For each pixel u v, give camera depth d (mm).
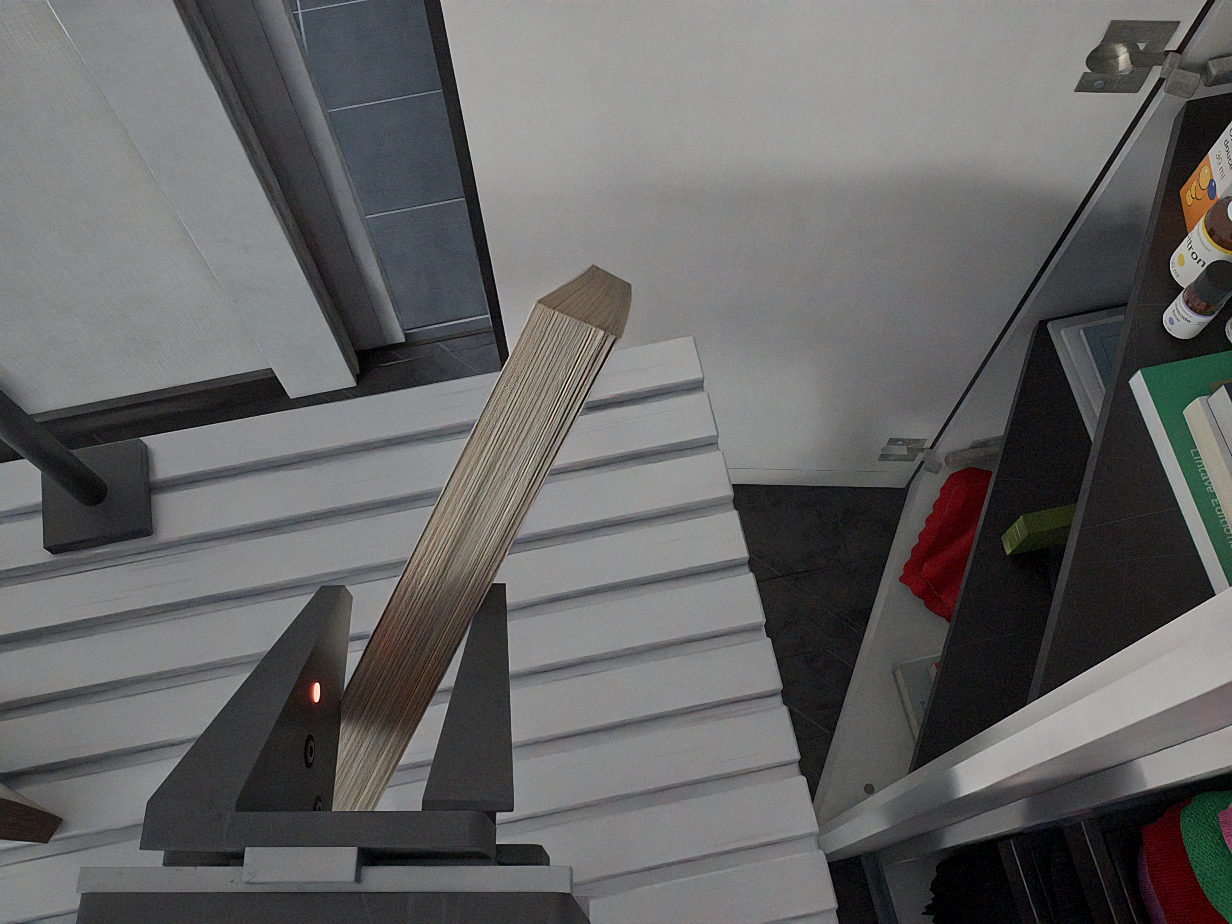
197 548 728
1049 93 869
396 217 1807
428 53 1915
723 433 1466
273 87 1198
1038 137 917
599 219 1038
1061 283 1109
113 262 1350
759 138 928
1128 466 768
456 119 916
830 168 961
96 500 709
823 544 1616
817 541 1617
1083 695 565
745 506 1637
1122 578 742
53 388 1571
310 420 744
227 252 1349
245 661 700
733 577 706
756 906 641
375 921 240
